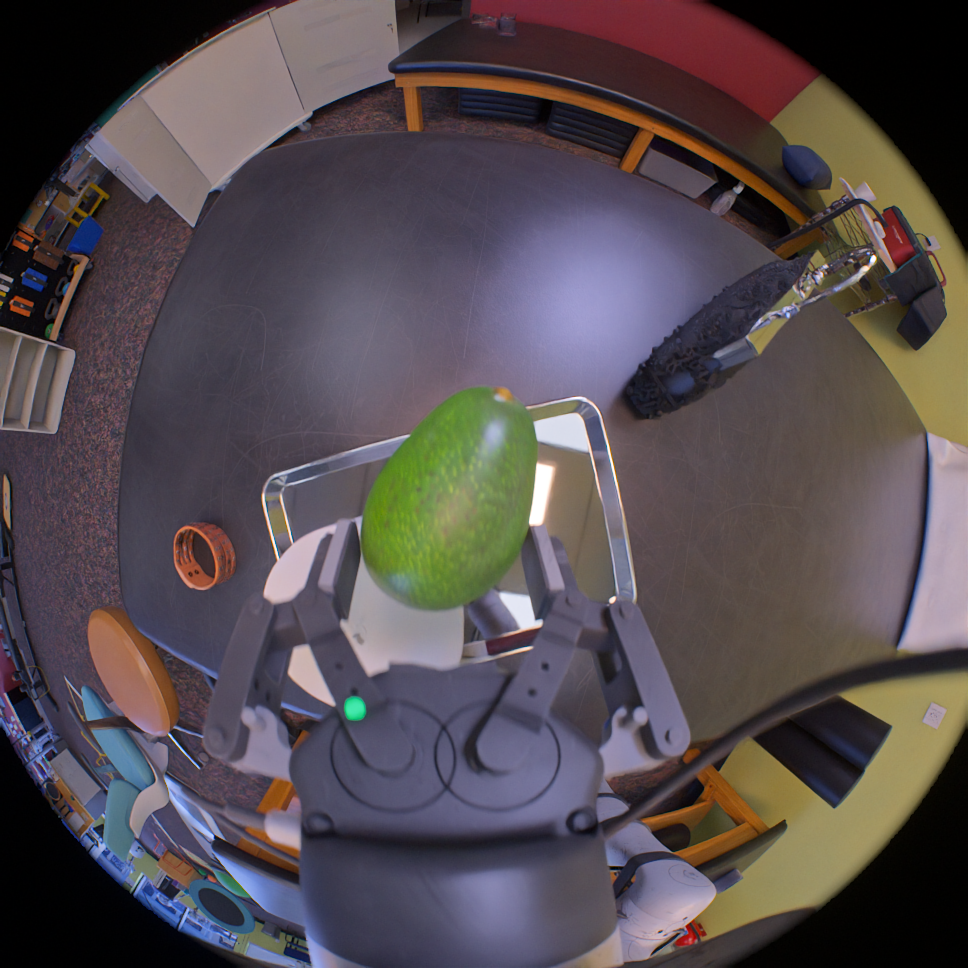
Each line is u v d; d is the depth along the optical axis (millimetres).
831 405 324
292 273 278
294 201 273
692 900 82
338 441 288
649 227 300
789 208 727
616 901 129
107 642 445
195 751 1006
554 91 647
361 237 282
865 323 688
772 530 319
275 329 280
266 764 61
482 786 64
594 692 310
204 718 1010
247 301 276
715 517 312
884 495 344
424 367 291
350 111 954
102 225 796
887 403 343
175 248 929
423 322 289
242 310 276
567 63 538
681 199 304
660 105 565
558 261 295
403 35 893
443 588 124
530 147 290
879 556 348
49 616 879
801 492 322
